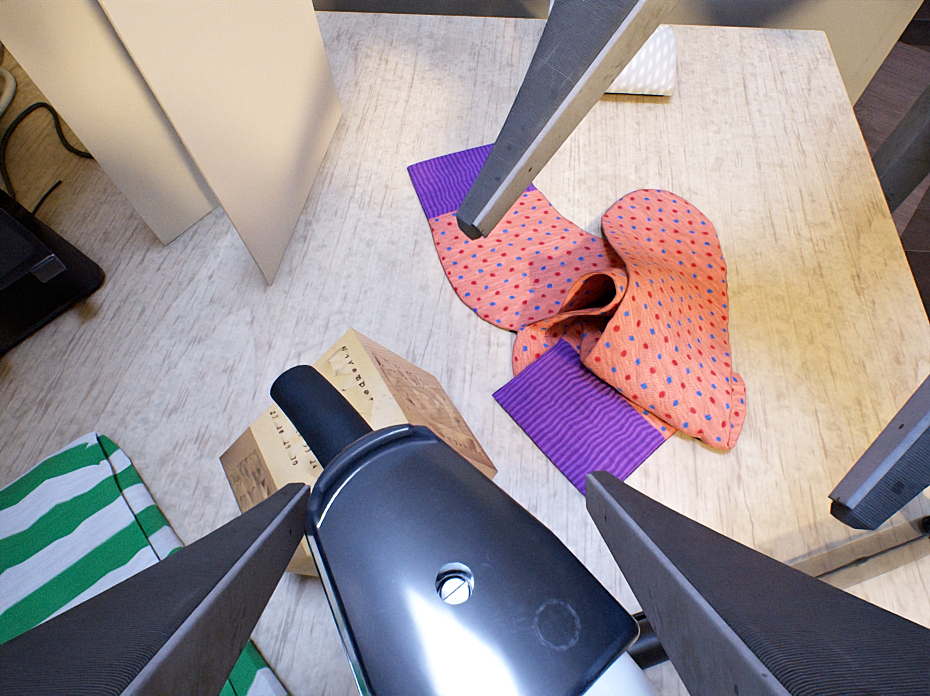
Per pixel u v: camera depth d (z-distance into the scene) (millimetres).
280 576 91
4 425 239
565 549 93
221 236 289
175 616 61
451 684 80
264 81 242
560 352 245
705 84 341
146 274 278
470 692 79
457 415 196
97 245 288
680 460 224
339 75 354
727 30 369
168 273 278
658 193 294
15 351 257
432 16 385
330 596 93
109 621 60
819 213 287
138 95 235
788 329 253
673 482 220
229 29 212
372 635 84
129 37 163
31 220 292
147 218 270
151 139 250
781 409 234
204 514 218
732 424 229
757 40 363
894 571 202
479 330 257
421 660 82
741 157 309
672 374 220
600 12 96
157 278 276
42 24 195
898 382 239
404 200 299
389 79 351
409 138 323
